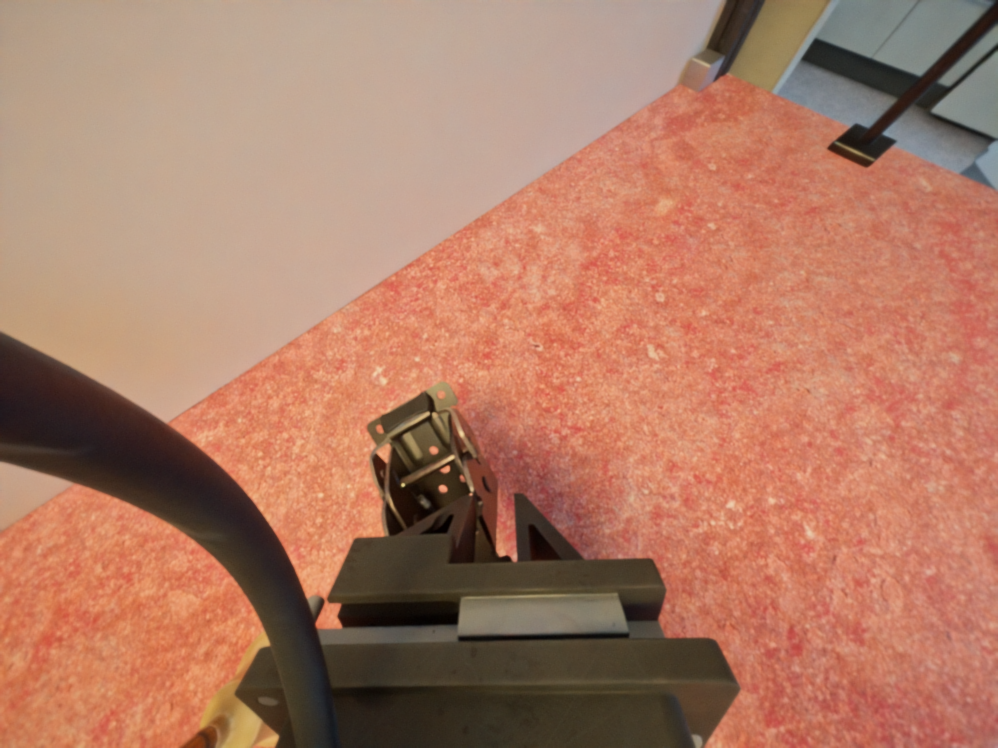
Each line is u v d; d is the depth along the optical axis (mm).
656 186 449
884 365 331
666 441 316
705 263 394
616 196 446
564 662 64
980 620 250
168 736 255
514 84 336
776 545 277
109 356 273
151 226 230
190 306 286
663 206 434
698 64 498
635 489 301
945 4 1418
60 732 261
